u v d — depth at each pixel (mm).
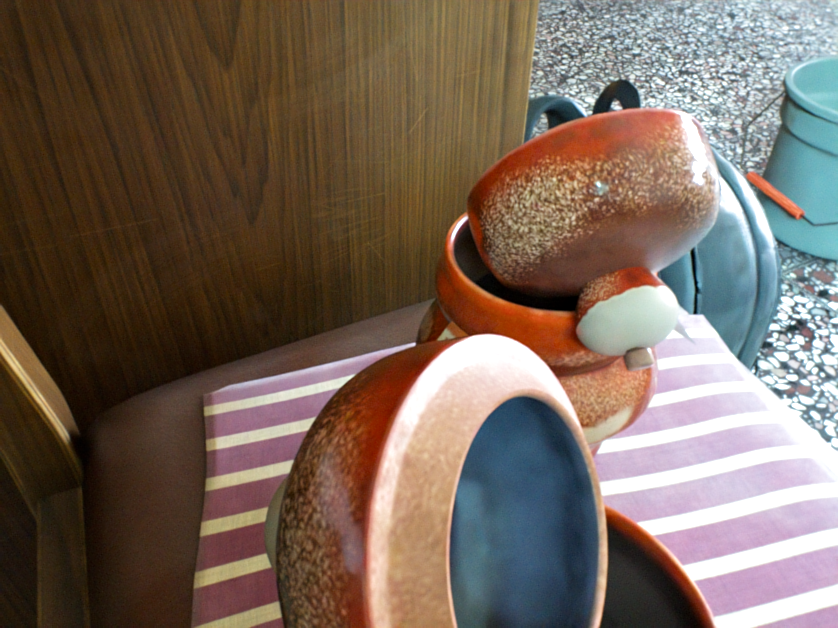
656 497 310
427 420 125
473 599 173
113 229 368
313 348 389
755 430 338
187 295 412
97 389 422
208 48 337
